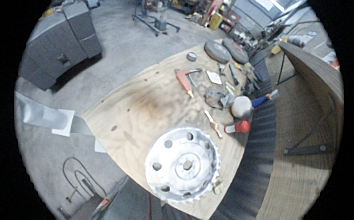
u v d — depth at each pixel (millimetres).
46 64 364
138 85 323
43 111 129
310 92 172
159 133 285
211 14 2764
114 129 241
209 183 243
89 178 601
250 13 3036
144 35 1775
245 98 354
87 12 424
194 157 268
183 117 333
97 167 694
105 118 242
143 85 330
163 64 403
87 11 416
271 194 128
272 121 423
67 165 531
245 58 669
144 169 227
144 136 266
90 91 966
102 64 1169
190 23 3092
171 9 3560
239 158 342
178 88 375
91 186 570
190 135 315
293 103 249
